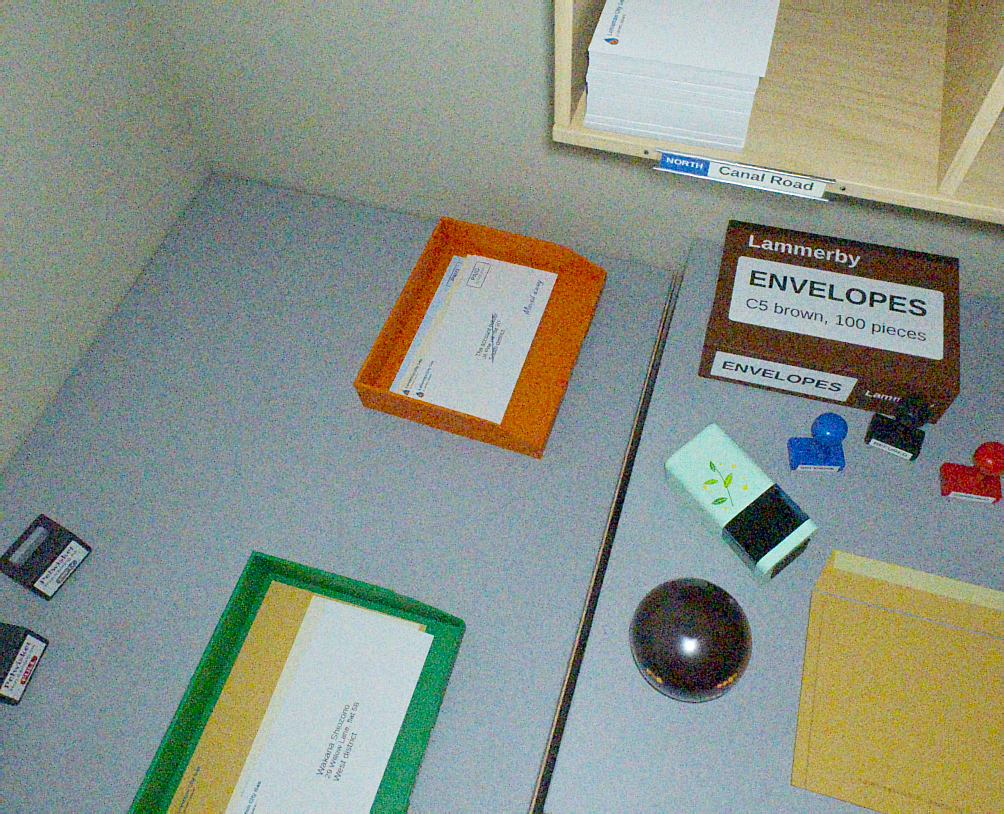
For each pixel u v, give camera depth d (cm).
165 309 101.1
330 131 100.4
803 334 80.7
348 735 73.1
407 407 88.7
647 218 96.1
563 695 75.5
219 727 74.3
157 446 91.0
